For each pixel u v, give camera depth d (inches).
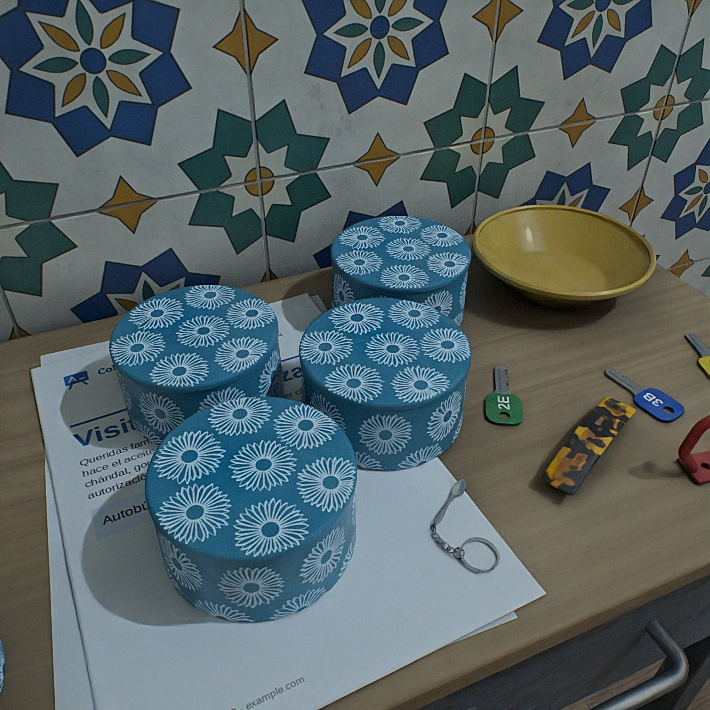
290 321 20.07
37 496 15.10
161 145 18.63
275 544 11.49
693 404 17.27
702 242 30.89
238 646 12.29
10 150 17.20
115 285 20.55
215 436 13.42
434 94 21.04
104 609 12.90
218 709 11.45
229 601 12.21
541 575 13.47
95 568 13.58
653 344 19.20
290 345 19.17
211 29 17.40
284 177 20.72
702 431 14.38
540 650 12.83
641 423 16.76
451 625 12.60
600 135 24.72
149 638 12.44
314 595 12.78
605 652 15.87
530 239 22.80
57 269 19.53
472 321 20.11
